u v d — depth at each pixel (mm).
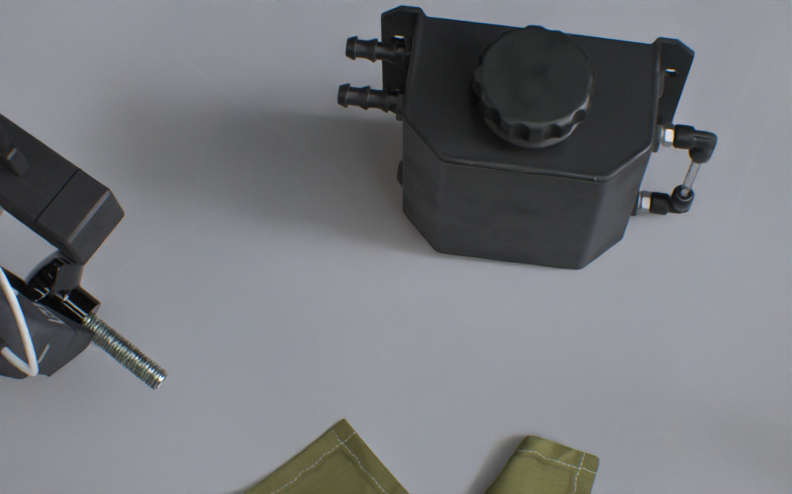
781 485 784
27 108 908
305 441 814
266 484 803
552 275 840
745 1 899
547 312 832
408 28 781
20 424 829
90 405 831
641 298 831
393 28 783
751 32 890
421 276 846
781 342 814
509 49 727
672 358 816
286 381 828
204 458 814
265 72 904
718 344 817
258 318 843
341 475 804
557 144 737
